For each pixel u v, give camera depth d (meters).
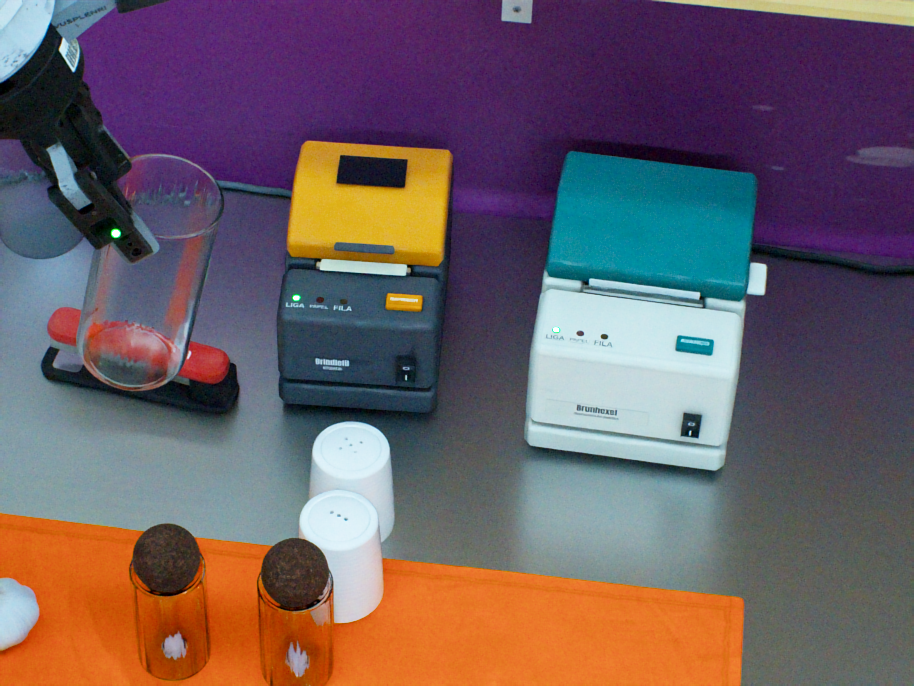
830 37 1.849
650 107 1.919
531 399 1.797
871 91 1.882
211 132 1.992
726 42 1.864
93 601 1.732
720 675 1.705
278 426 1.847
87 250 1.965
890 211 1.966
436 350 1.805
